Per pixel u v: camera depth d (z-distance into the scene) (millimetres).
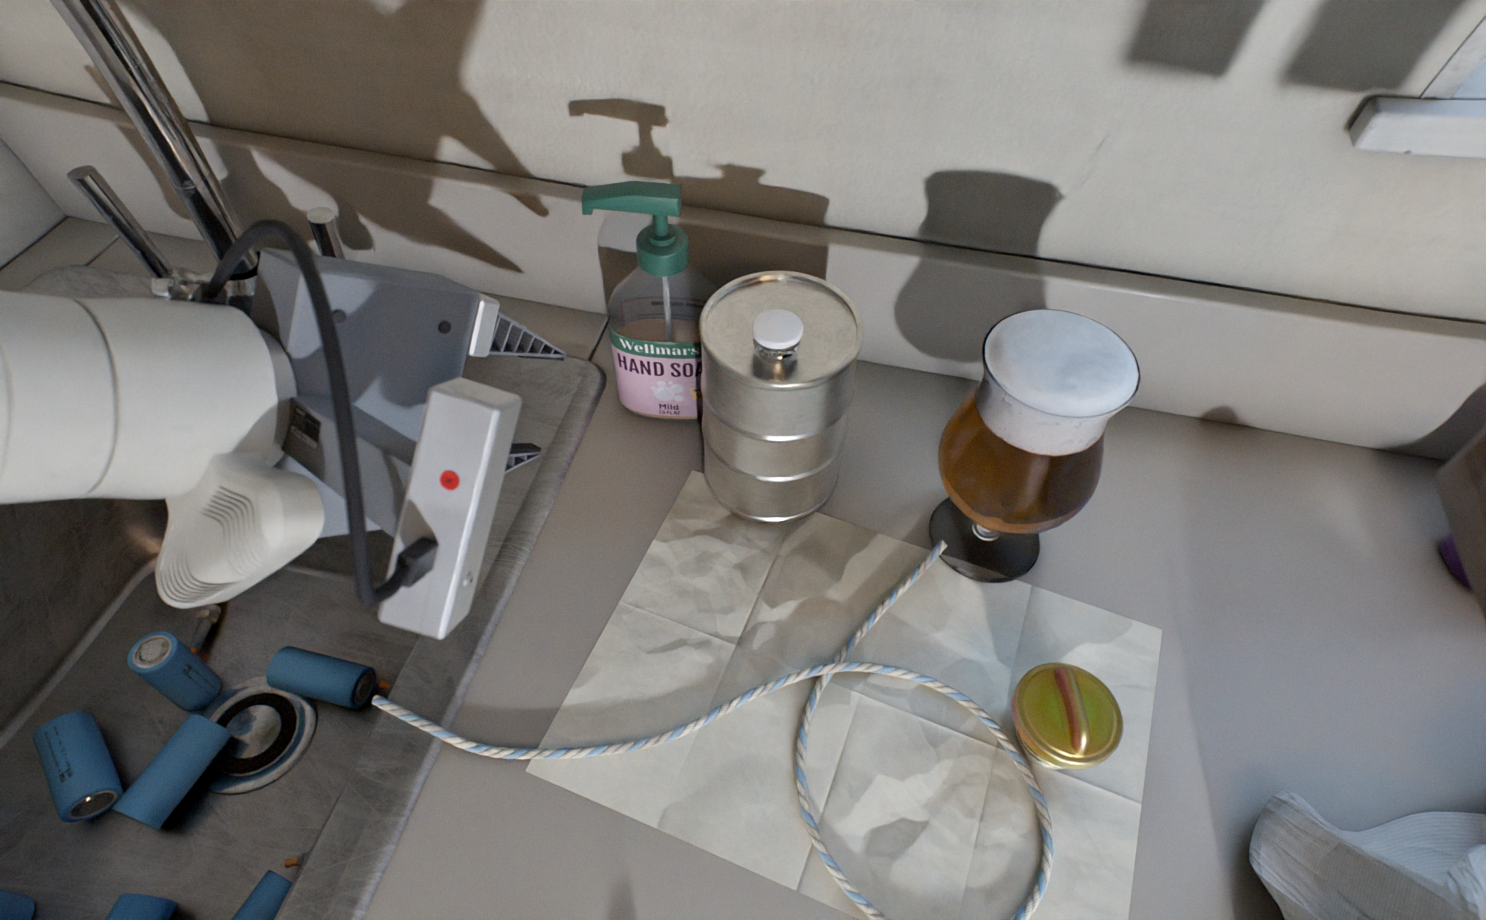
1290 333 542
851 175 548
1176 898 429
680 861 434
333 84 586
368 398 393
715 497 561
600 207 484
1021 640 509
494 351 450
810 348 473
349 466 265
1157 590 531
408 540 312
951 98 496
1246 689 494
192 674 657
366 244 667
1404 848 445
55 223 719
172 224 699
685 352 547
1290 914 402
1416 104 442
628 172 584
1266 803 457
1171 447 598
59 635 696
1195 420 613
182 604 347
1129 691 492
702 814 447
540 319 663
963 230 560
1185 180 503
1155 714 484
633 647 501
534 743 468
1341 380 561
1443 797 463
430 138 601
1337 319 531
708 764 462
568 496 565
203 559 331
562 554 538
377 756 461
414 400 412
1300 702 490
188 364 314
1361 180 482
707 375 484
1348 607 526
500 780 456
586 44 522
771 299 496
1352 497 575
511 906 422
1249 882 434
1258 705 489
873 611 513
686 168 571
